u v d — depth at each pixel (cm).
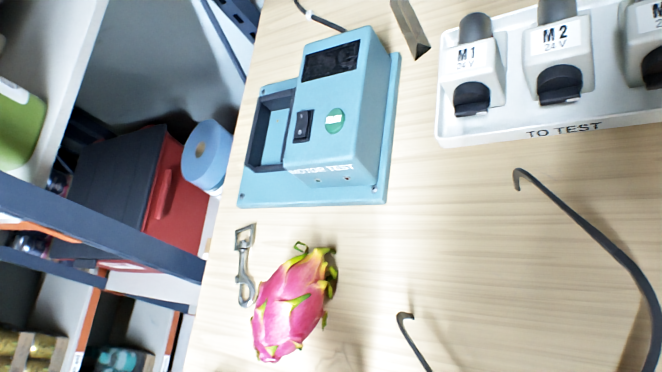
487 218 43.2
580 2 43.5
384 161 50.8
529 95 44.3
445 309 42.8
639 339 33.6
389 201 50.4
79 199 134.2
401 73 55.2
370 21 61.4
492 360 39.0
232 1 79.2
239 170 67.8
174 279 132.2
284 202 58.1
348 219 52.9
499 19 47.4
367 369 45.5
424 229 46.8
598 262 36.7
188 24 96.4
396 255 47.7
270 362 52.9
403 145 51.7
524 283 39.5
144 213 112.6
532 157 42.6
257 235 61.0
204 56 105.9
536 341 37.5
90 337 203.8
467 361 40.2
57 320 165.2
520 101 44.6
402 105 53.6
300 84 53.7
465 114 43.8
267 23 75.9
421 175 49.0
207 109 129.9
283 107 63.3
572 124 39.7
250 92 72.5
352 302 49.0
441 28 53.8
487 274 41.6
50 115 58.0
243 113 71.8
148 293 137.5
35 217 50.7
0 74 80.1
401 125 52.7
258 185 62.1
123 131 159.1
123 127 155.8
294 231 57.3
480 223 43.5
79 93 139.0
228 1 79.4
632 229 36.1
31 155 57.1
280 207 59.7
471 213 44.3
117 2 94.9
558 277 38.1
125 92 131.5
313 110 50.6
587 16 37.4
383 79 52.4
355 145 46.1
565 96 38.5
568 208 34.4
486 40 42.3
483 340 40.0
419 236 46.8
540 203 40.8
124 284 146.8
